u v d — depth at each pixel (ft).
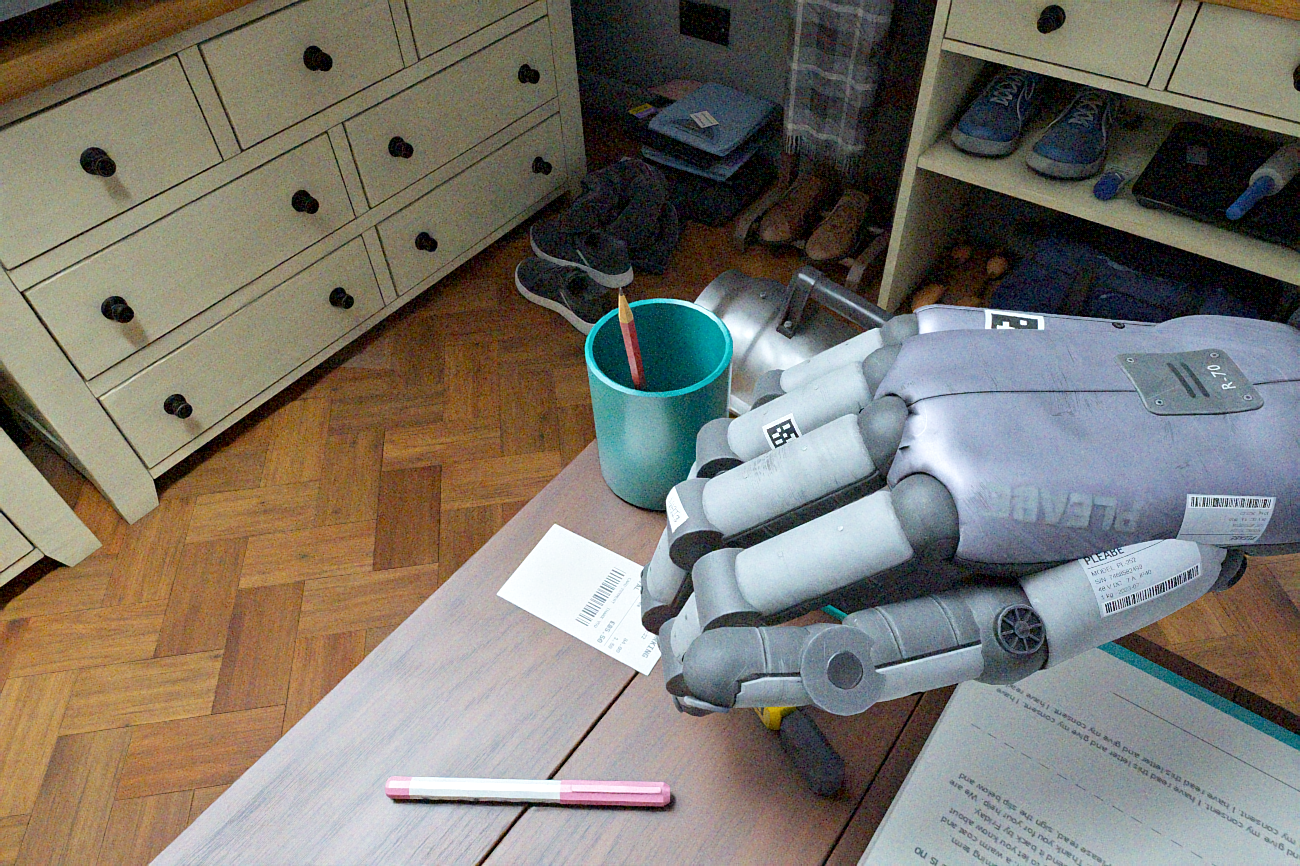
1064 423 0.985
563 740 1.422
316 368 6.115
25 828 4.043
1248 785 1.312
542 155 6.755
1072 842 1.270
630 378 1.774
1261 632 4.463
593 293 6.328
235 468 5.508
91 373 4.628
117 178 4.309
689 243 6.942
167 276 4.735
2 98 3.720
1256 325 1.098
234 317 5.179
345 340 5.969
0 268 4.074
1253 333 1.079
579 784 1.338
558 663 1.515
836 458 1.046
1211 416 0.989
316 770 1.404
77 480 5.493
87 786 4.165
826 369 1.255
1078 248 5.429
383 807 1.360
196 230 4.755
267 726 4.334
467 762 1.403
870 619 0.978
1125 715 1.392
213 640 4.676
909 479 0.981
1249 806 1.292
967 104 5.541
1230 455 0.953
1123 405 1.000
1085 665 1.452
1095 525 0.931
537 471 5.391
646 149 7.090
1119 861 1.251
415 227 6.023
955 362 1.064
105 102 4.119
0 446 4.422
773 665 0.946
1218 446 0.960
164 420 5.100
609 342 1.666
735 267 6.707
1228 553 0.995
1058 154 4.849
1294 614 4.524
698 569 1.083
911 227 5.714
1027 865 1.251
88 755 4.269
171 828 4.016
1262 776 1.320
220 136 4.649
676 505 1.159
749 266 6.709
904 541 0.958
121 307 4.496
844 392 1.136
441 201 6.113
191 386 5.147
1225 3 3.761
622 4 7.519
